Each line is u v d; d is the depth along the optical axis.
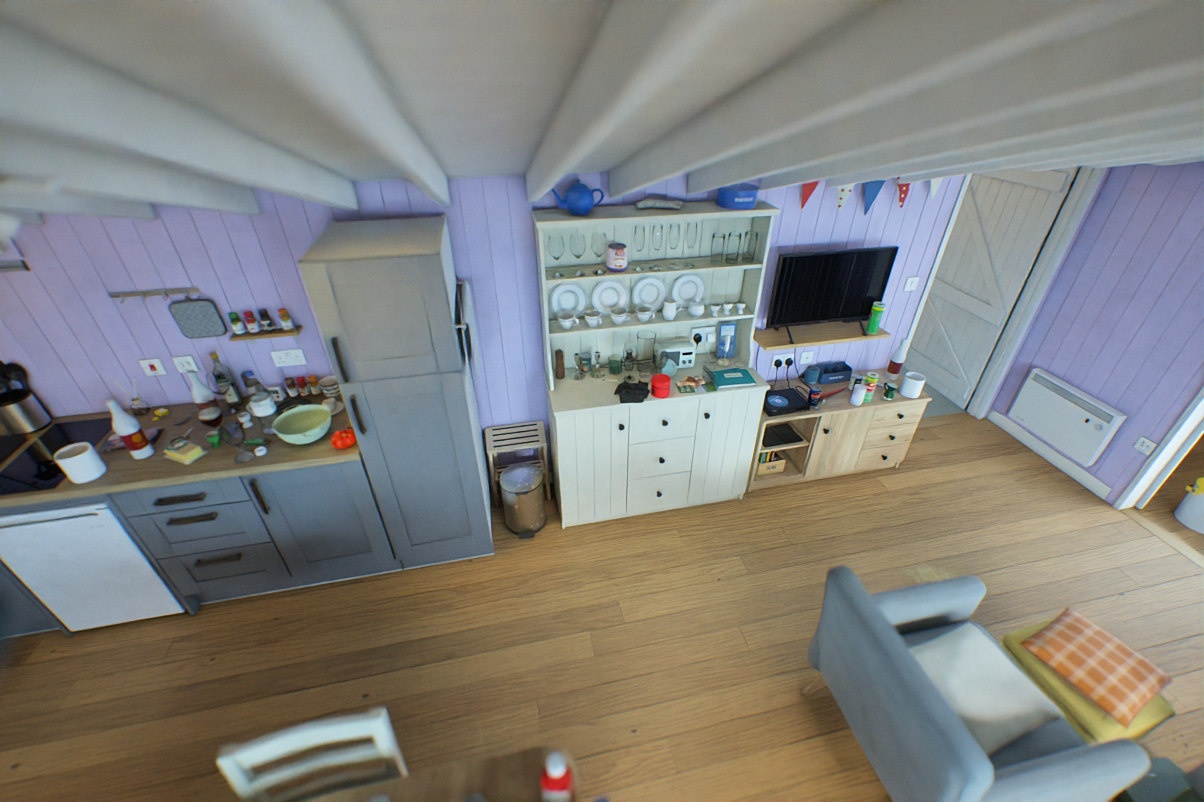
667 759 2.109
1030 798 1.511
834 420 3.189
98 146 0.819
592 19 0.756
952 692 1.813
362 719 1.387
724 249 2.806
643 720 2.233
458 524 2.710
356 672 2.400
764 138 1.121
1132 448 3.174
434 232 2.166
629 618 2.637
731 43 0.888
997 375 3.895
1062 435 3.483
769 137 1.113
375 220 2.319
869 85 0.795
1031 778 1.538
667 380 2.699
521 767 1.427
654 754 2.124
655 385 2.696
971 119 1.066
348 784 1.497
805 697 2.315
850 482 3.487
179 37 0.730
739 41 0.881
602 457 2.864
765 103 1.085
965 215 3.972
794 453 3.485
